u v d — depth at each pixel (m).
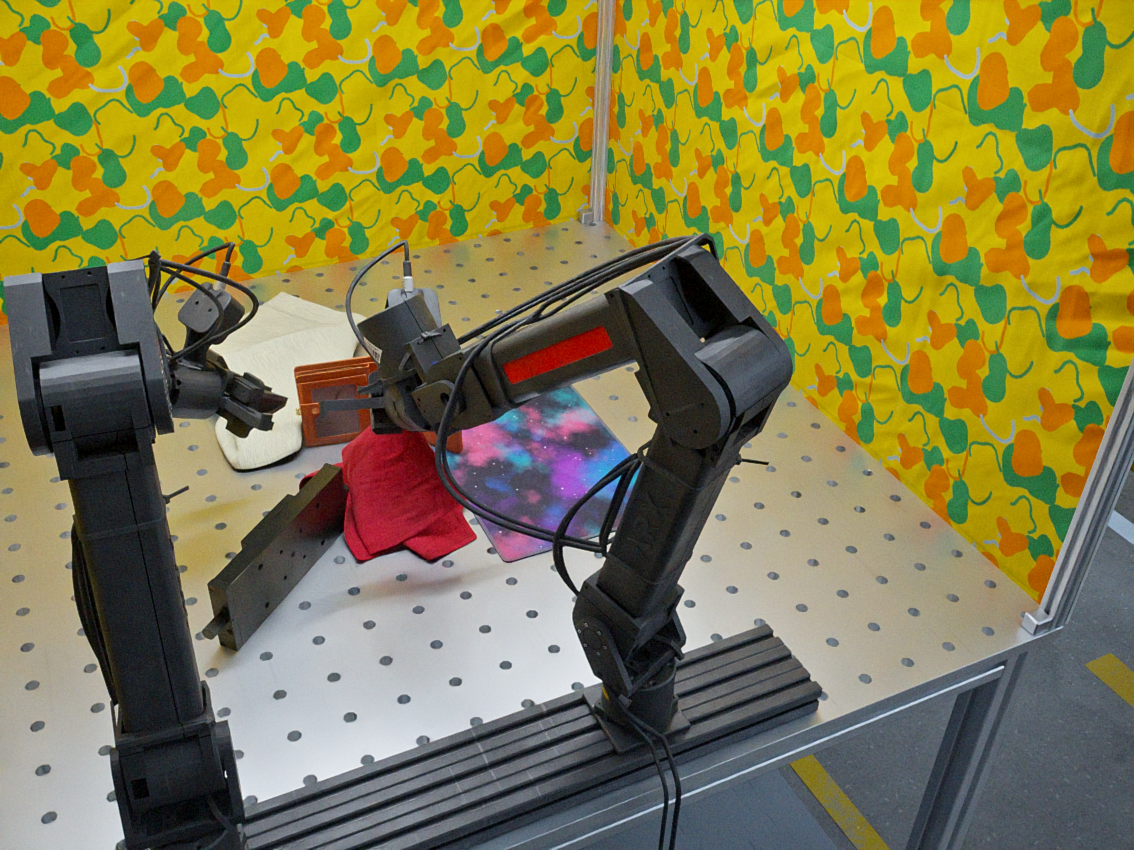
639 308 0.716
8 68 1.380
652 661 0.942
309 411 1.305
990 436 1.166
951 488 1.240
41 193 1.475
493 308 1.619
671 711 0.982
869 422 1.345
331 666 1.064
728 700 1.005
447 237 1.775
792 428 1.399
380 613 1.122
